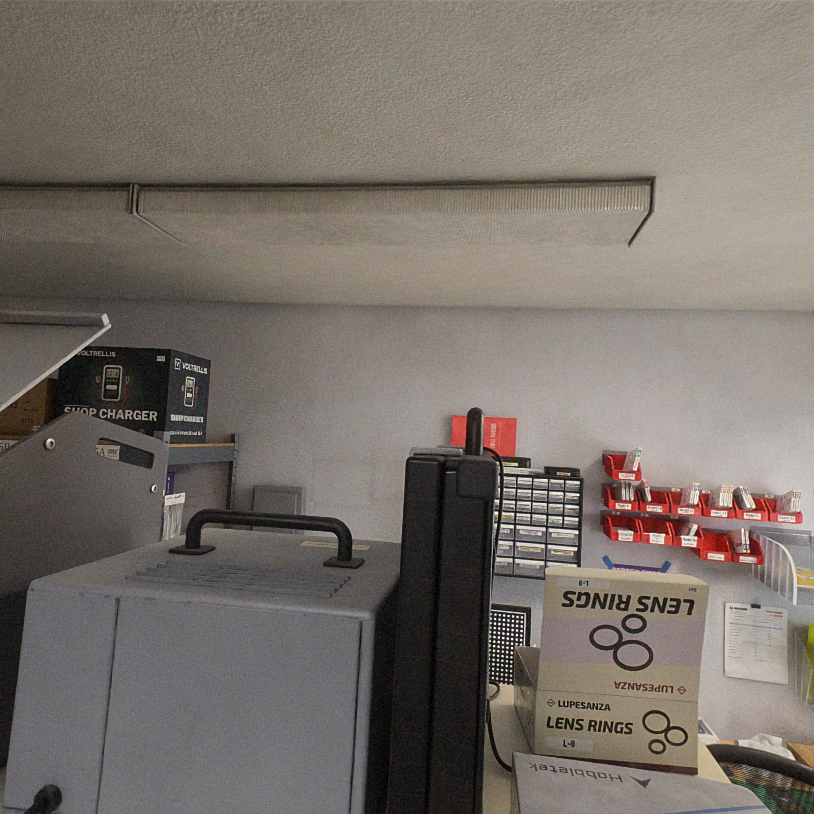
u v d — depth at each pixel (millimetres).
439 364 2540
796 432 2310
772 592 2289
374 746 334
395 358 2571
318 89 1001
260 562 421
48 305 2846
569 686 476
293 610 326
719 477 2342
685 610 466
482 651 271
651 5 782
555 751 474
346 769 316
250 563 417
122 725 336
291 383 2638
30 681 346
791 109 1000
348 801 315
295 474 2609
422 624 275
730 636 2298
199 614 334
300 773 319
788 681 2264
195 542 444
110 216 1463
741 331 2363
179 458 2171
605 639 470
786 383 2326
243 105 1064
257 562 421
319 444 2600
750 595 2300
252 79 985
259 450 2641
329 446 2593
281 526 434
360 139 1157
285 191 1378
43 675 345
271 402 2647
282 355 2652
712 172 1225
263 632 327
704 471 2351
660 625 468
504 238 1452
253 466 2641
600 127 1072
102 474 508
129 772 334
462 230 1412
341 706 318
